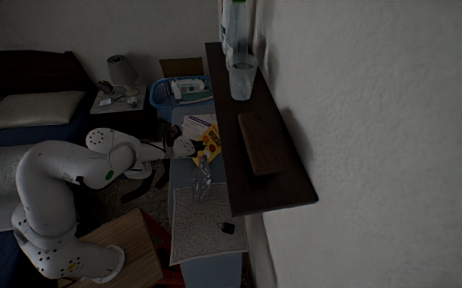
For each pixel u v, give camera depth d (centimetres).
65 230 46.7
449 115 14.3
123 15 142.3
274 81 48.9
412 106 16.8
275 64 46.8
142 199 172.3
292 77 38.7
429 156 15.9
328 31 26.4
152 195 174.8
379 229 21.9
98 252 62.9
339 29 24.3
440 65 14.5
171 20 150.2
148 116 182.5
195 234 75.5
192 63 173.6
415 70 16.2
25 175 39.4
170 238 130.2
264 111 47.4
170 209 81.2
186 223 77.9
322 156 31.5
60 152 42.2
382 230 21.5
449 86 14.1
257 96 50.9
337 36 24.8
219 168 94.1
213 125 95.9
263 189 34.7
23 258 100.8
